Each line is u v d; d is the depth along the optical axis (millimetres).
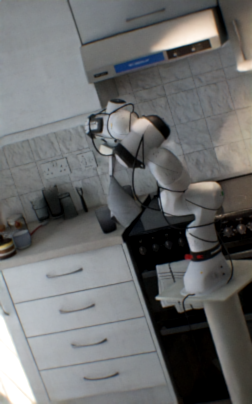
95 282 3711
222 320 3196
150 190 4131
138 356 3782
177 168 2946
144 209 3997
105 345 3803
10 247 3777
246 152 3959
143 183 4127
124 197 3559
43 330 3853
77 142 4138
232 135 3948
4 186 4306
